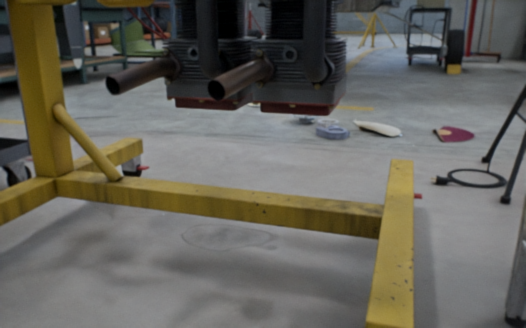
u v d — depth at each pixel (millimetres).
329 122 2723
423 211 1484
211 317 972
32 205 1268
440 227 1371
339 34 14700
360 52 7690
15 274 1143
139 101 3459
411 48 6256
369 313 721
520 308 926
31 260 1208
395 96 3557
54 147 1321
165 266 1173
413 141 2299
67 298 1043
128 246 1277
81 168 1449
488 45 6116
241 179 1791
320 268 1156
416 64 5781
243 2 1151
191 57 1034
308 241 1295
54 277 1128
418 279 1104
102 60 4573
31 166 1972
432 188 1678
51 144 1311
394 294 769
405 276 822
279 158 2049
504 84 4091
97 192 1308
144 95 3720
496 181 1741
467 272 1131
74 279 1119
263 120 2793
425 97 3501
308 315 976
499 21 6217
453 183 1725
